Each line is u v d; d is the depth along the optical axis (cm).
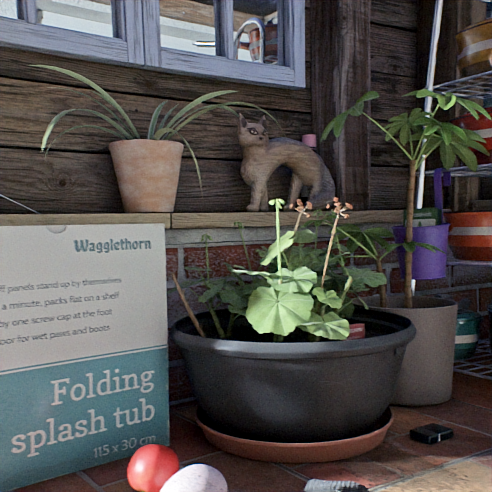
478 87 132.4
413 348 111.7
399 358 92.6
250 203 130.0
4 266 82.2
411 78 170.2
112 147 113.9
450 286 165.0
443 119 164.2
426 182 169.0
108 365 90.6
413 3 169.5
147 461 75.2
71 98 117.1
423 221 123.3
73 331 87.5
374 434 90.8
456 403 115.9
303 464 88.3
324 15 145.1
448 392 115.9
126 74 123.1
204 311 121.6
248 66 134.3
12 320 82.9
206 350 87.1
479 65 124.1
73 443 88.0
